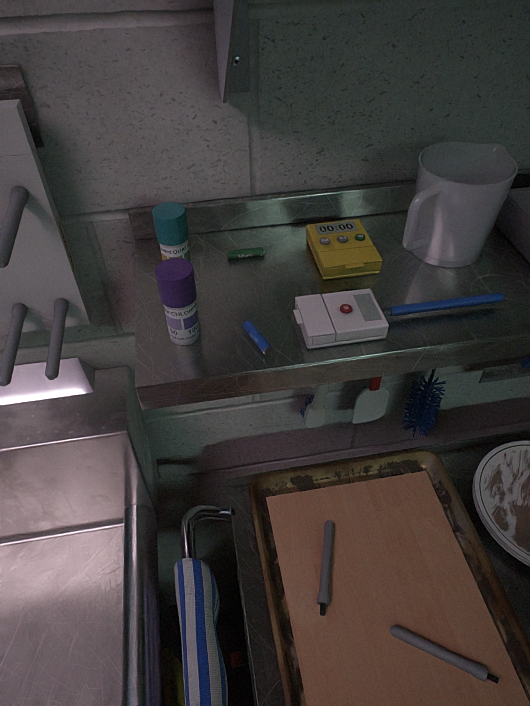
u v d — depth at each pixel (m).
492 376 0.907
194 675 0.656
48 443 0.704
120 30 0.491
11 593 0.804
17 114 0.489
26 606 0.790
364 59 0.547
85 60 0.504
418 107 0.594
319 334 0.492
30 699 0.707
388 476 0.885
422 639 0.694
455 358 0.527
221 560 1.374
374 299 0.525
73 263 0.629
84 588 0.808
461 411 1.062
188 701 0.642
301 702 0.661
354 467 0.880
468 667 0.670
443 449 0.931
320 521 0.826
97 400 0.753
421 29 0.536
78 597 0.798
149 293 0.569
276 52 0.528
